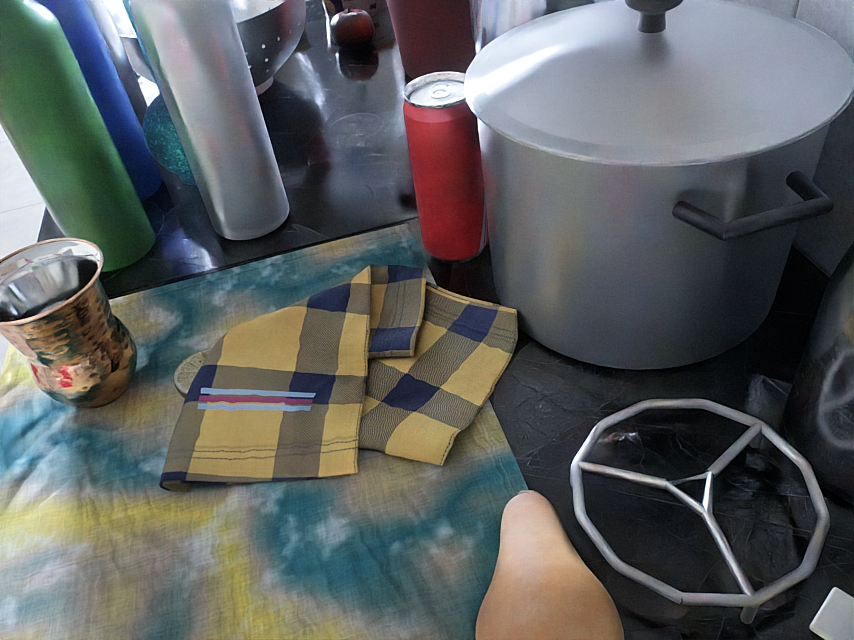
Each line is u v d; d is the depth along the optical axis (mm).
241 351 521
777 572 381
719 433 449
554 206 427
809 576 377
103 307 490
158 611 406
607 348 484
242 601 404
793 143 387
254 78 851
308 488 455
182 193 749
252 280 622
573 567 334
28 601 421
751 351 495
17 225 2435
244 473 465
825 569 379
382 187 709
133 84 792
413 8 794
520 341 530
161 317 600
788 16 480
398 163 739
